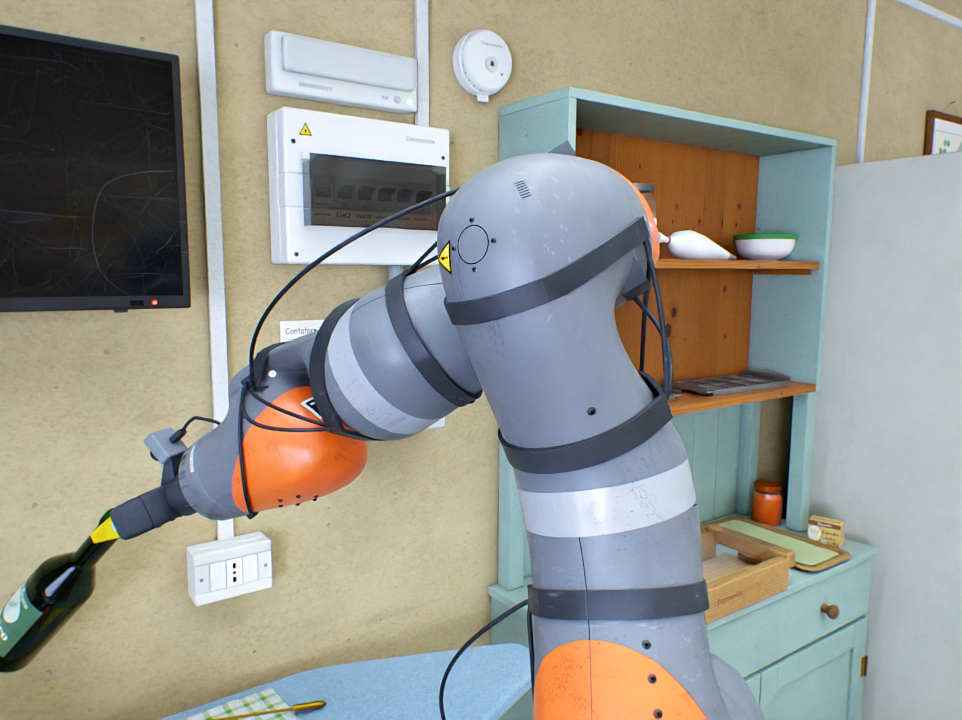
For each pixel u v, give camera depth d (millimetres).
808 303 1787
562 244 472
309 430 667
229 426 755
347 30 1205
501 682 1190
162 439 830
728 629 1411
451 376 618
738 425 1934
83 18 987
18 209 870
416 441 1369
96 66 901
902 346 1708
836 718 1722
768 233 1680
